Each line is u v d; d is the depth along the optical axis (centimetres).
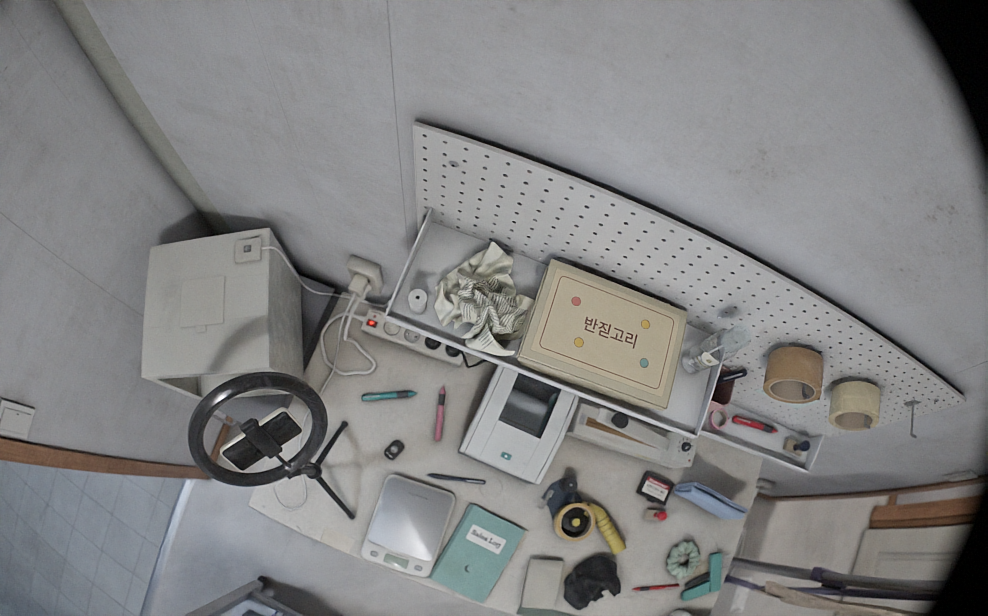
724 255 54.0
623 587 112.4
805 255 48.8
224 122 74.0
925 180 28.6
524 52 42.0
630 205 54.0
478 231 74.6
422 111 56.2
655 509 118.4
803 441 88.9
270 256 104.2
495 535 115.2
